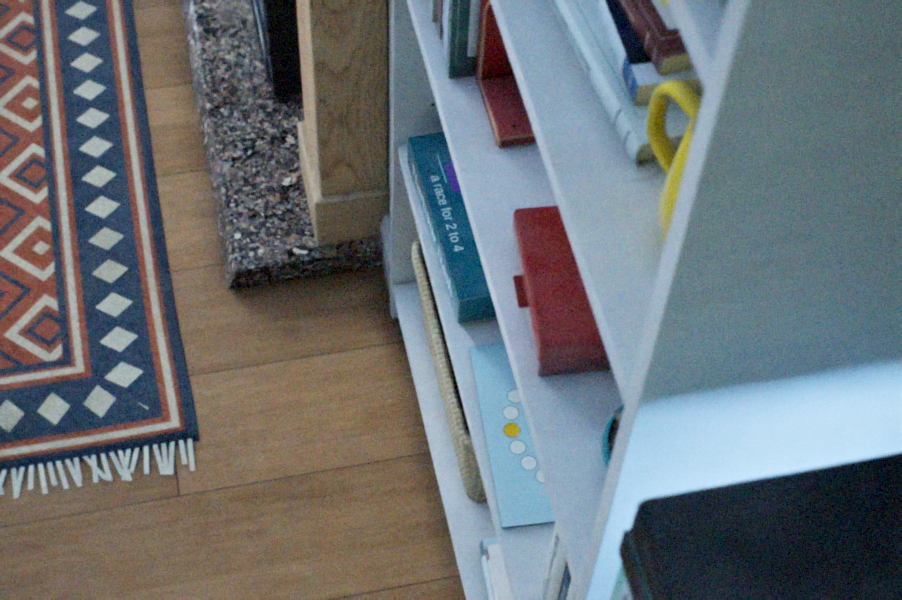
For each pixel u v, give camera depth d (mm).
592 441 1290
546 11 1163
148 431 2061
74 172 2323
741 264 815
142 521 1992
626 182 1066
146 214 2280
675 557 778
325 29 1863
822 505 798
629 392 937
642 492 1026
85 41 2485
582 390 1320
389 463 2056
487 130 1492
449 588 1952
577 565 1223
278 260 2193
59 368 2116
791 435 1003
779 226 792
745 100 698
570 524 1244
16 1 2533
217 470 2040
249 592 1939
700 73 733
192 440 2063
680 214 780
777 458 1028
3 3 2529
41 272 2210
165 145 2371
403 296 2111
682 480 1024
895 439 1045
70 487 2017
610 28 1100
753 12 650
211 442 2065
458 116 1502
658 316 849
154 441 2055
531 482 1602
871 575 776
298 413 2096
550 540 1568
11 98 2406
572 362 1312
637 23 1076
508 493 1593
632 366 976
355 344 2167
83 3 2536
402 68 1764
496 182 1454
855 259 836
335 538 1988
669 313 840
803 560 779
